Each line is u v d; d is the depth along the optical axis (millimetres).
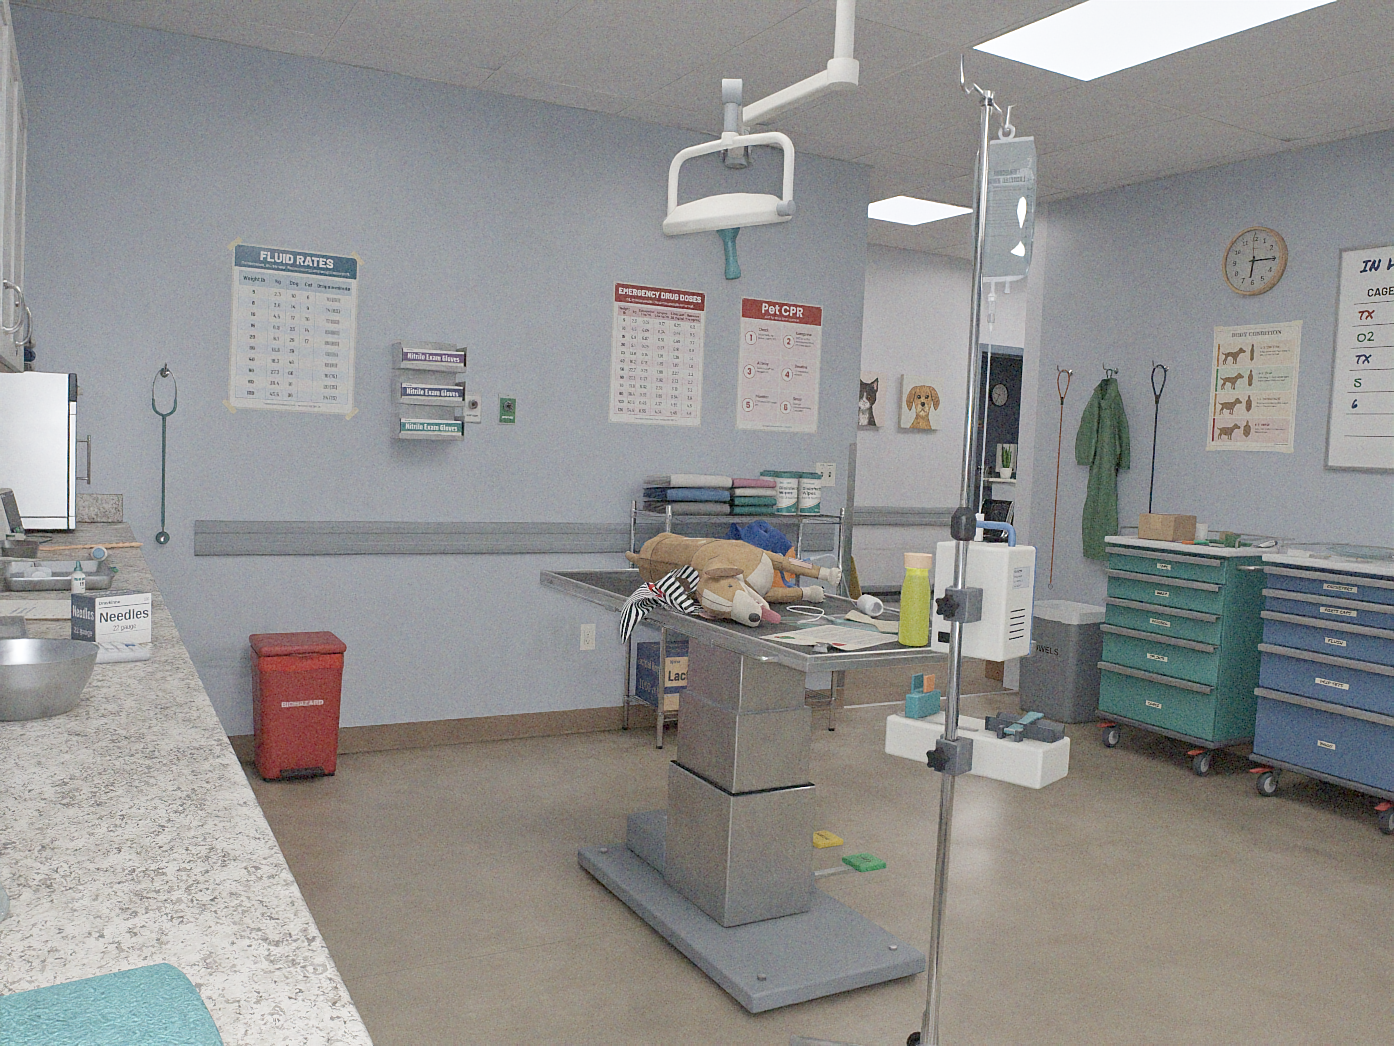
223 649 4191
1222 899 3288
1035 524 6101
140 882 854
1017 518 6216
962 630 2018
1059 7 3405
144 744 1225
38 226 3788
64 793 1049
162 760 1170
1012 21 3543
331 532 4329
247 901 830
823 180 5316
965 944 2923
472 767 4321
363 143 4289
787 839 2895
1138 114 4419
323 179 4229
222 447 4134
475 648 4670
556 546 4786
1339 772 4074
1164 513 5042
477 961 2711
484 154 4521
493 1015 2456
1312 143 4669
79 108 3817
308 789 3957
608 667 4974
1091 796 4278
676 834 3053
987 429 14323
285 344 4211
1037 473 6090
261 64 4089
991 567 2019
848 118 4675
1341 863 3624
